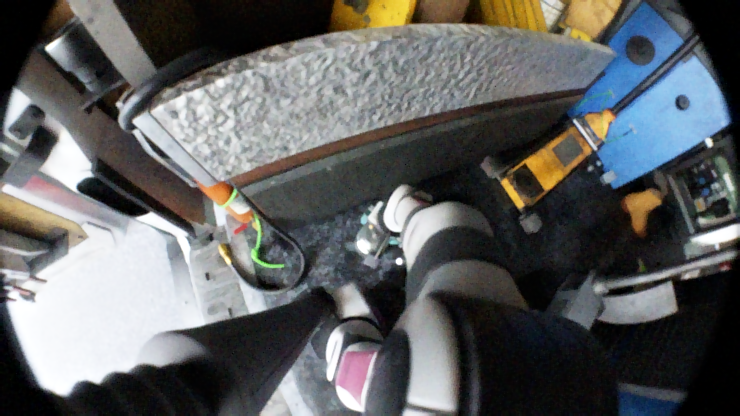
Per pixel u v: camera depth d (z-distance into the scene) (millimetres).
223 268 596
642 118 588
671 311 227
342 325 386
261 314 139
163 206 403
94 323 825
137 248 1050
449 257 92
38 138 132
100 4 56
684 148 437
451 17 213
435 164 644
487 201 746
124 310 905
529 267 678
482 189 760
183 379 50
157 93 114
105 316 864
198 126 154
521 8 277
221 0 237
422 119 399
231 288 578
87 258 471
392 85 212
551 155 701
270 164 336
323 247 643
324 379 519
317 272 618
